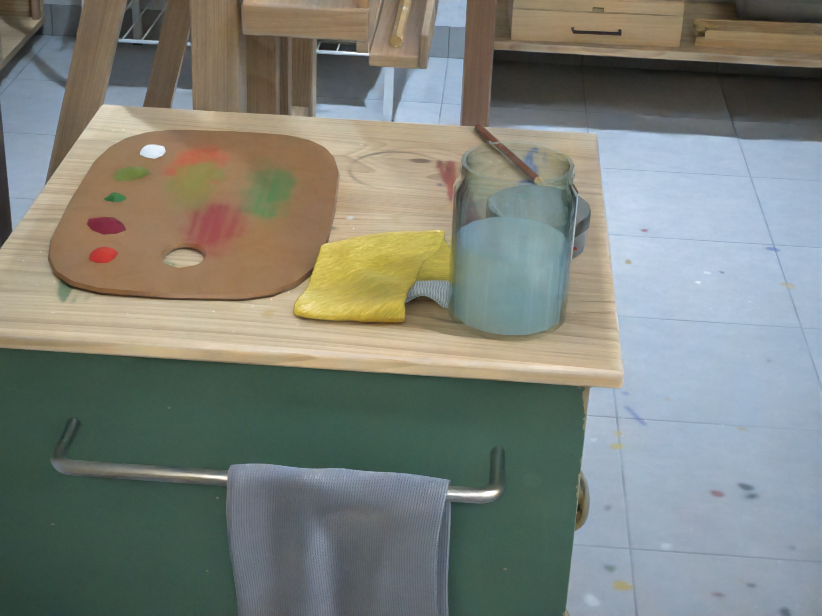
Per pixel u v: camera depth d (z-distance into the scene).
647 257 2.819
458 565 1.043
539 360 0.967
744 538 2.057
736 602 1.936
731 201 3.062
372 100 3.499
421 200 1.181
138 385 0.993
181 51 1.980
